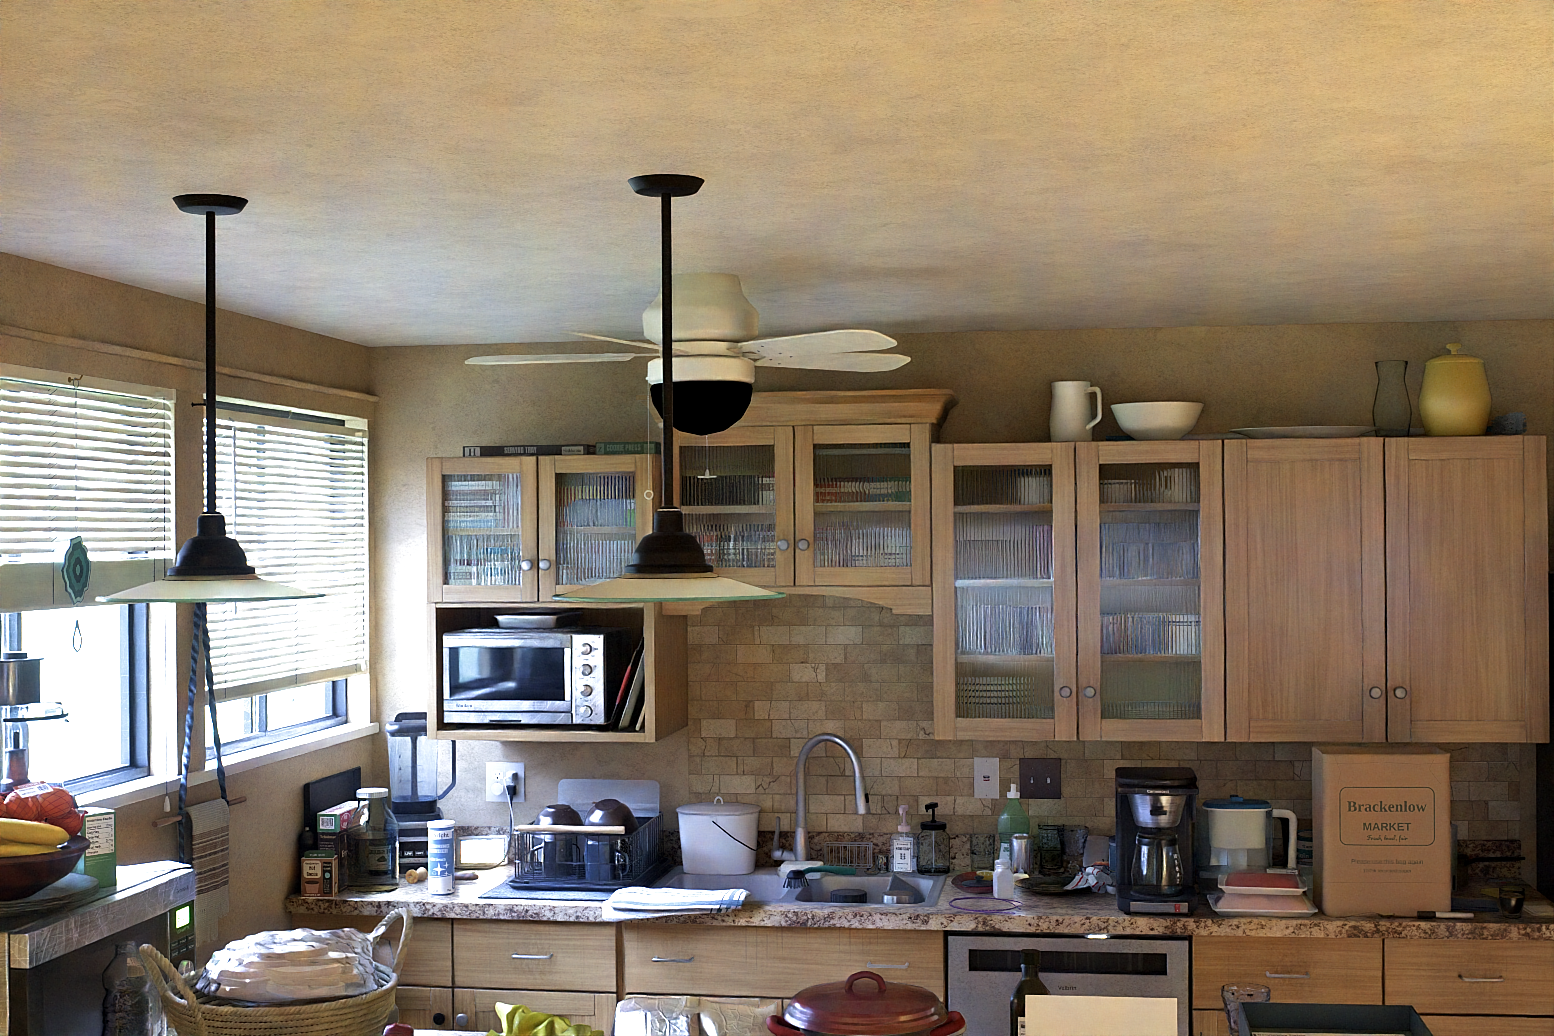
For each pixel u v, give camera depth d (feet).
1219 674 16.210
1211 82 7.878
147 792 13.891
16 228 11.275
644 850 17.111
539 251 12.472
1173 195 10.557
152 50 7.191
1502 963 14.989
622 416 18.227
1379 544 16.009
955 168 9.735
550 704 16.916
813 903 16.030
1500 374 16.965
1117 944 15.481
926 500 16.612
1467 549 15.918
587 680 16.865
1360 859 15.263
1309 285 14.502
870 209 10.960
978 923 15.561
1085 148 9.241
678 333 13.477
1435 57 7.457
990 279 14.054
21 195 10.191
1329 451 16.080
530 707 16.945
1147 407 16.463
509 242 12.074
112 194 10.206
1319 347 17.216
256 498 15.951
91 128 8.548
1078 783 17.505
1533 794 16.895
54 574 12.699
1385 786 15.247
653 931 16.070
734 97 8.104
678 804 18.117
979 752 17.649
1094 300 15.381
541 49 7.264
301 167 9.534
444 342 18.293
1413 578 15.986
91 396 13.262
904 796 17.757
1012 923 15.518
